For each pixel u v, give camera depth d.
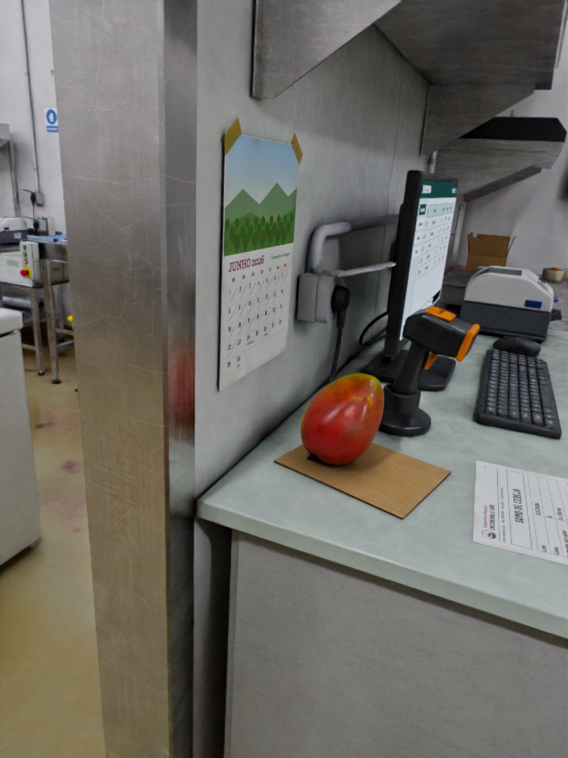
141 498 0.627
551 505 0.702
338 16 0.564
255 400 0.799
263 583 0.691
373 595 0.627
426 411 0.975
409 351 0.862
